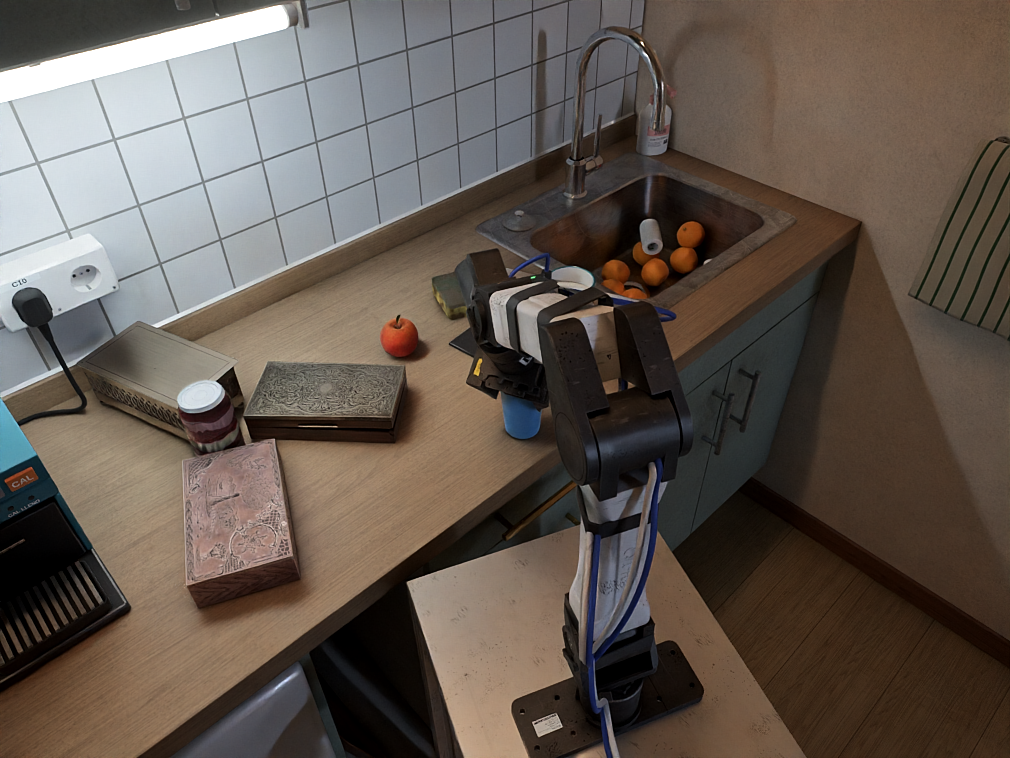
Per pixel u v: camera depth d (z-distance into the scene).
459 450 1.066
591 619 0.595
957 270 1.363
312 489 1.016
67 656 0.840
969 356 1.490
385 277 1.393
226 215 1.200
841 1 1.361
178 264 1.183
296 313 1.313
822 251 1.443
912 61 1.321
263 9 0.893
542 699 0.805
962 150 1.328
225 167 1.161
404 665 1.420
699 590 1.913
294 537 0.957
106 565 0.929
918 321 1.534
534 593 0.912
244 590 0.889
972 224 1.307
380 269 1.413
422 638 0.920
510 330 0.727
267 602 0.888
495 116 1.504
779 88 1.523
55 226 1.031
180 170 1.114
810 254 1.433
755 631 1.827
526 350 0.705
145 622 0.870
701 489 1.750
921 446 1.663
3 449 0.774
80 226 1.053
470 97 1.435
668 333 1.259
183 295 1.214
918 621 1.841
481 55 1.405
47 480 0.790
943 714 1.672
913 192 1.423
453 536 0.986
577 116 1.496
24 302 0.982
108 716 0.789
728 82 1.599
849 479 1.854
